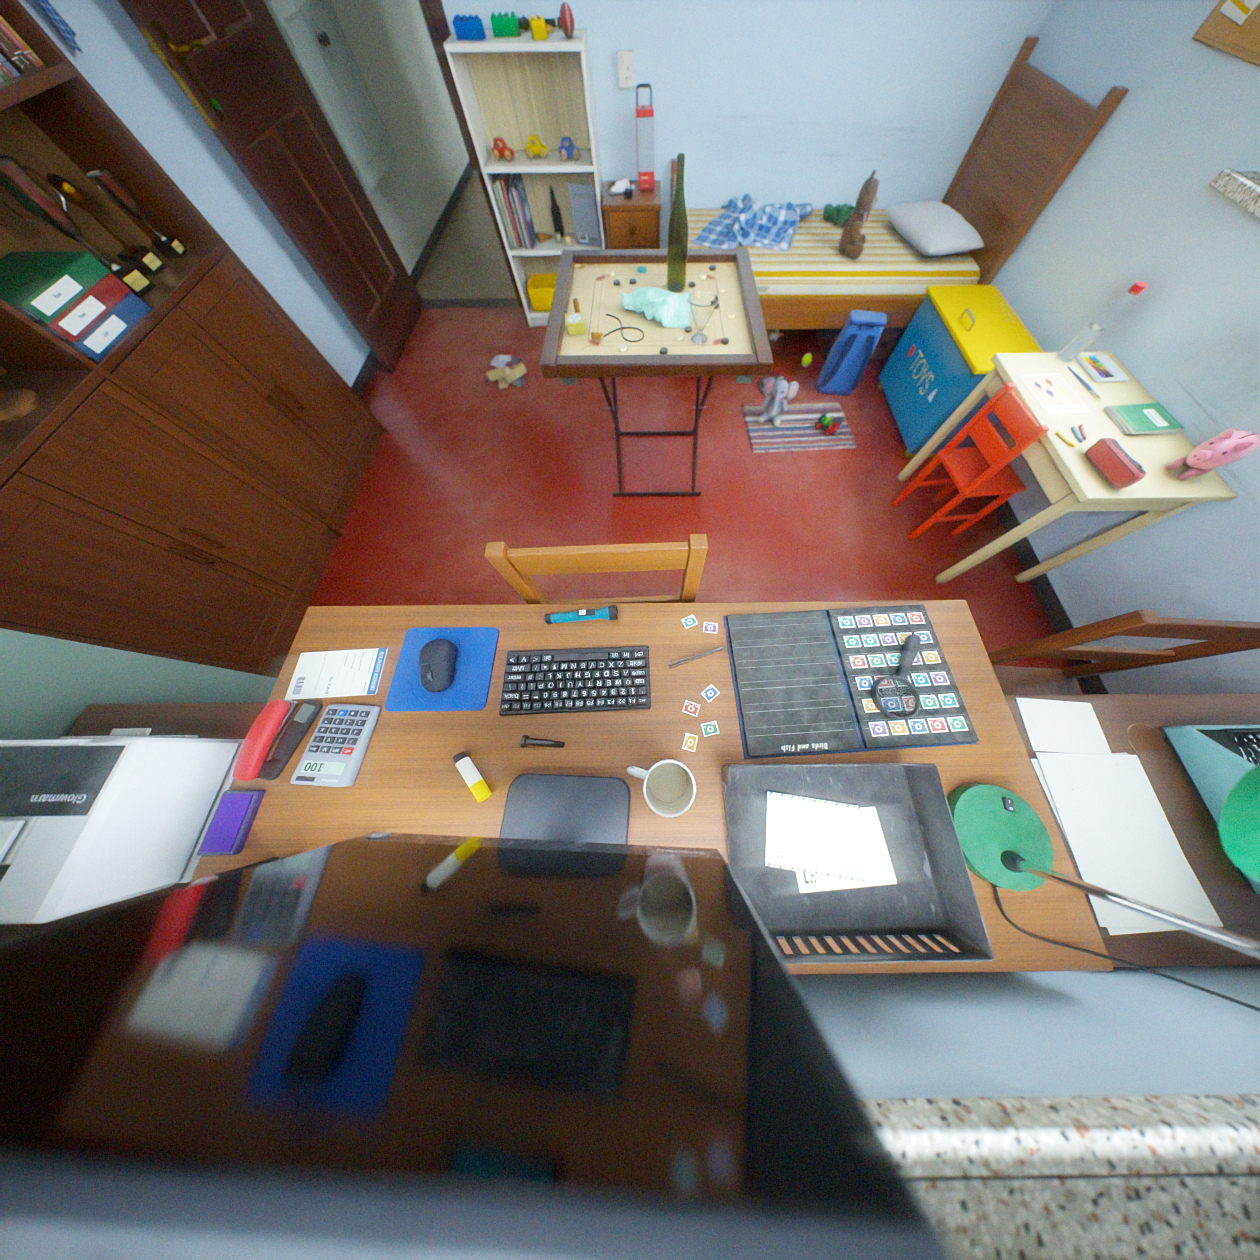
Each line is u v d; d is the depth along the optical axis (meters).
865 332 1.677
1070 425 1.062
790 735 0.512
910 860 0.458
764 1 1.379
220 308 1.156
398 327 2.095
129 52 1.114
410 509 1.656
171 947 0.169
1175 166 1.067
